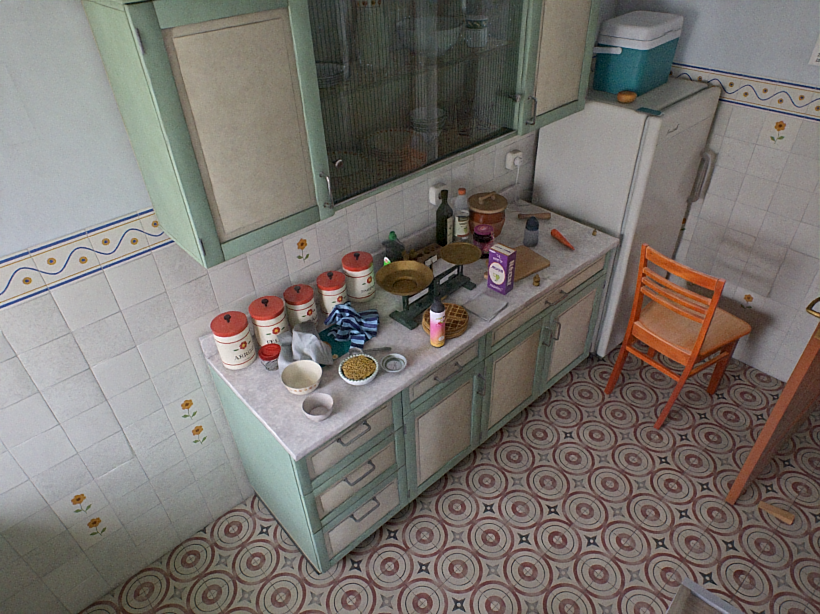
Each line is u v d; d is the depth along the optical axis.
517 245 2.601
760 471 2.542
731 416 2.861
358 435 1.852
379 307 2.261
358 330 2.078
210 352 2.049
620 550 2.318
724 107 2.673
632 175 2.511
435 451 2.356
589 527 2.404
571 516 2.449
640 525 2.403
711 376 3.091
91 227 1.603
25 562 1.939
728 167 2.776
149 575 2.309
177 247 1.808
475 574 2.261
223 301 2.019
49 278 1.586
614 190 2.602
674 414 2.884
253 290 2.088
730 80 2.604
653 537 2.357
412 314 2.168
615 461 2.668
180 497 2.297
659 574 2.233
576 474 2.619
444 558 2.319
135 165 1.613
